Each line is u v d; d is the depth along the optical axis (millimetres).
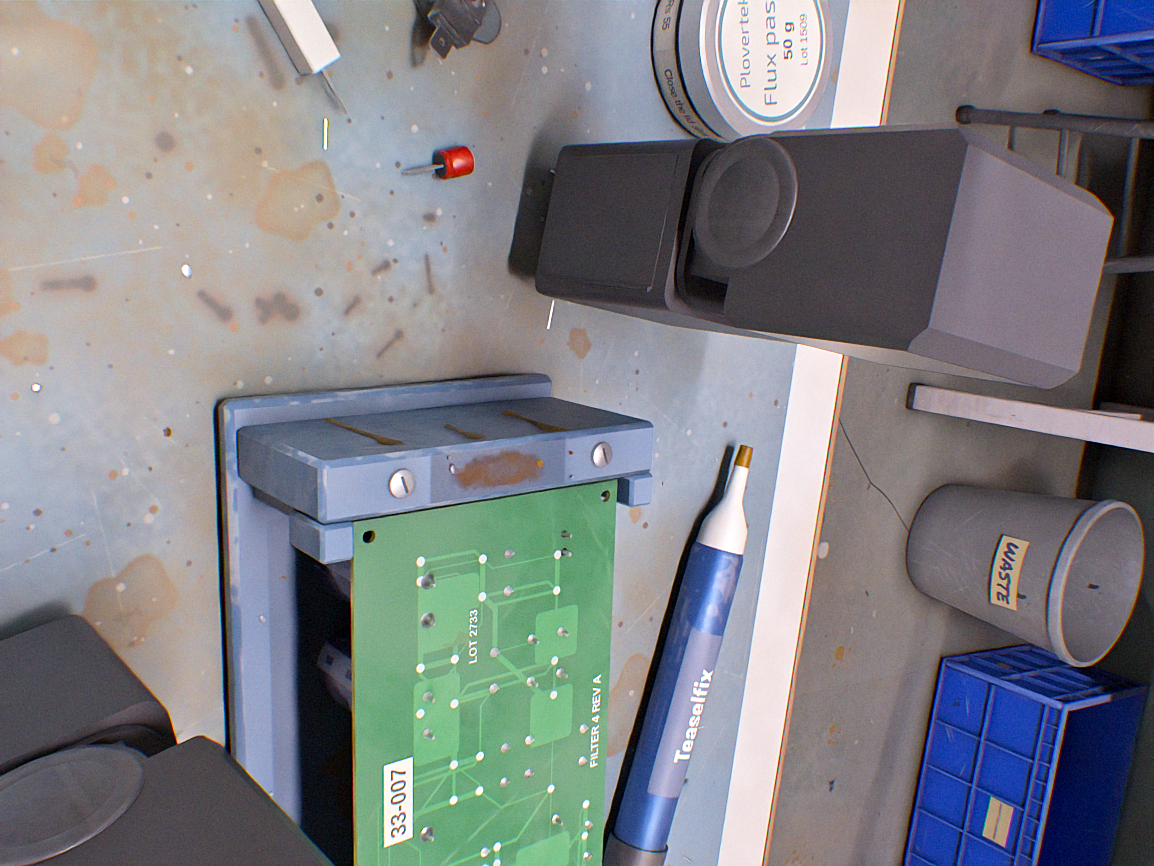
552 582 292
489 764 290
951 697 2033
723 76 339
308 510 246
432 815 281
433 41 286
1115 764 2089
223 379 284
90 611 274
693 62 336
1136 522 1784
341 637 297
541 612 292
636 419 301
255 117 277
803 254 241
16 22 241
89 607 273
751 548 426
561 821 307
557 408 315
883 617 1914
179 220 270
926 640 2014
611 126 347
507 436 273
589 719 310
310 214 290
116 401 268
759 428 416
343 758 315
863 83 420
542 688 297
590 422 295
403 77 300
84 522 269
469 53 311
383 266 306
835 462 1752
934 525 1876
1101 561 1869
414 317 315
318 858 160
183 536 285
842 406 1737
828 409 443
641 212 284
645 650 399
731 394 403
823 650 1823
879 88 426
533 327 342
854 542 1822
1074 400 2193
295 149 285
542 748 301
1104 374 2250
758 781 459
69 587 269
